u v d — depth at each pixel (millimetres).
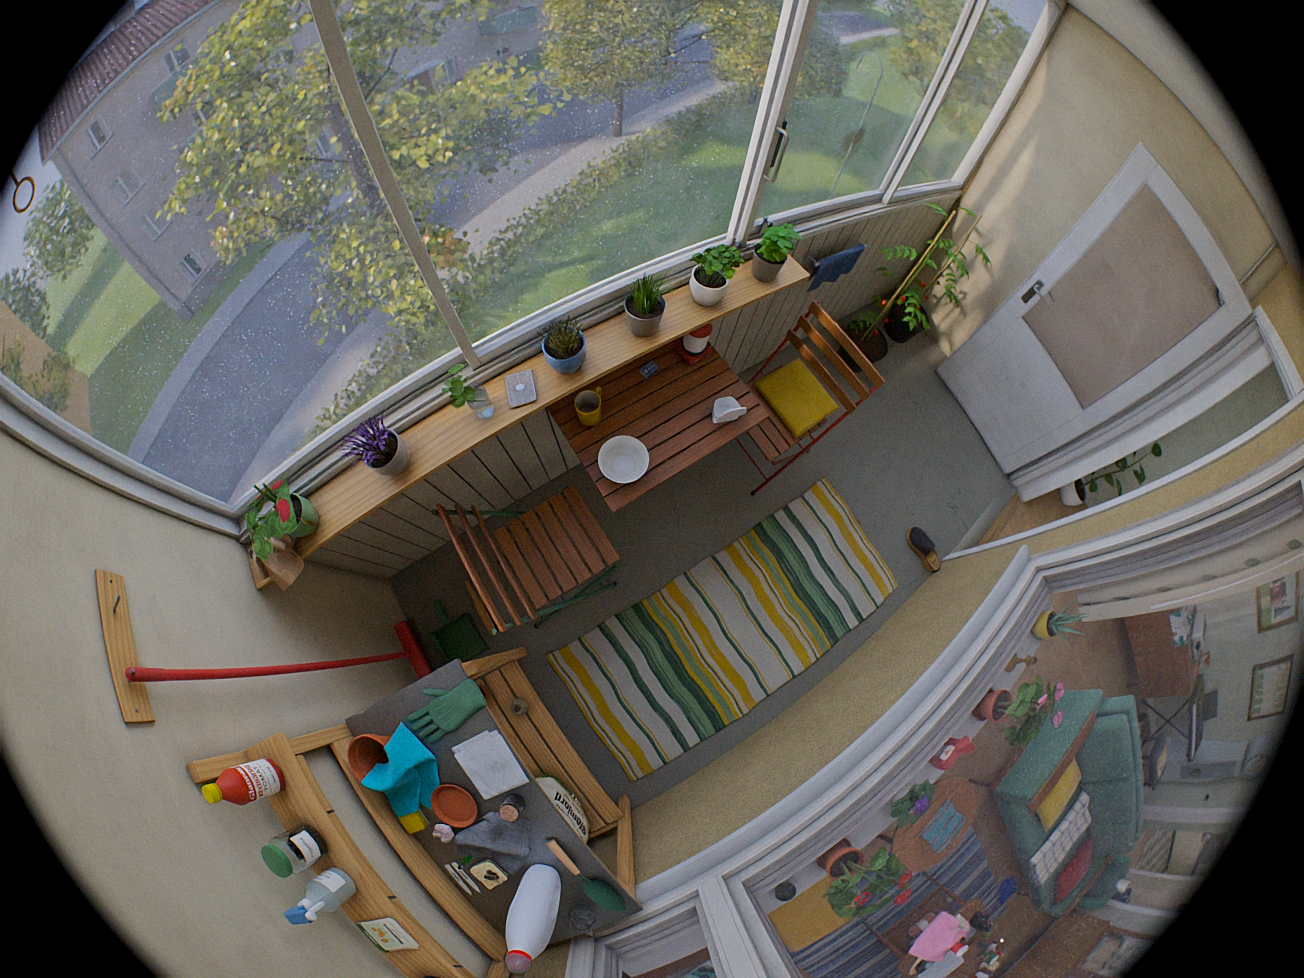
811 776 1073
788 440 1627
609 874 790
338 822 592
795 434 1617
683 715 1688
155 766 256
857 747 1013
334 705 926
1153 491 684
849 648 1801
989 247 1675
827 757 1122
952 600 1482
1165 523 564
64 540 241
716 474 2057
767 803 1069
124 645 323
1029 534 1325
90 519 332
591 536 1479
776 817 943
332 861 431
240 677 589
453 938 578
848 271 1611
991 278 1779
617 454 1288
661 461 1299
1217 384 539
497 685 1491
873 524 2004
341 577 1395
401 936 380
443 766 868
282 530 745
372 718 892
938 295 2208
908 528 2003
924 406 2255
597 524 1494
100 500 376
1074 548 980
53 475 234
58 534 226
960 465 2140
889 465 2114
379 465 916
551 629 1796
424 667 1412
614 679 1731
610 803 1353
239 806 391
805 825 884
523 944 481
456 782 856
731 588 1878
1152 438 1030
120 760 181
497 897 737
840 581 1900
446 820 801
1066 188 1018
